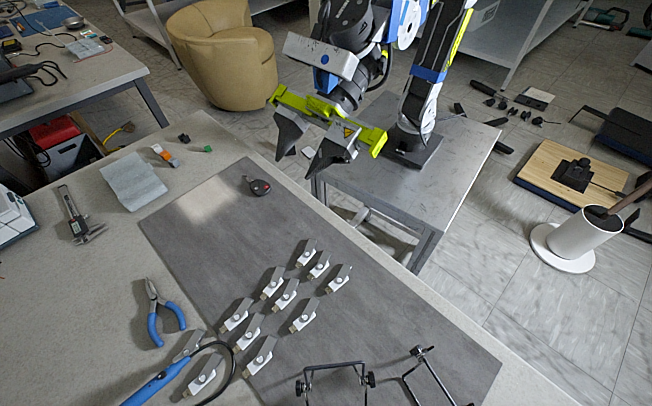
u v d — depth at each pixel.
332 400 0.432
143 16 2.897
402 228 1.340
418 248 0.688
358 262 0.572
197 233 0.628
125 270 0.580
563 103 2.120
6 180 1.041
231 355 0.472
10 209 0.589
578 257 1.297
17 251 0.617
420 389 0.437
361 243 0.603
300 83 2.415
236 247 0.602
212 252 0.597
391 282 0.544
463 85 2.316
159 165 0.772
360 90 0.364
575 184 1.514
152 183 0.731
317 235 0.615
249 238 0.615
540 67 2.457
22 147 1.680
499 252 1.378
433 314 0.505
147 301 0.539
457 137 0.774
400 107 0.646
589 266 1.299
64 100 1.010
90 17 3.562
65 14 1.533
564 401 0.424
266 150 1.894
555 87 2.256
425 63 0.571
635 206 1.521
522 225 1.469
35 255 0.609
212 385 0.451
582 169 1.534
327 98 0.359
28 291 0.559
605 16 2.866
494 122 1.906
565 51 2.623
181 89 2.415
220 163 0.770
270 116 2.132
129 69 1.122
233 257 0.588
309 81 2.431
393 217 0.670
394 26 0.332
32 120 1.003
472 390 0.434
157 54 2.849
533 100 2.149
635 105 2.077
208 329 0.504
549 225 1.442
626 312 1.188
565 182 1.545
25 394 0.451
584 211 1.185
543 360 1.089
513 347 1.120
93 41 1.303
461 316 0.504
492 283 1.283
